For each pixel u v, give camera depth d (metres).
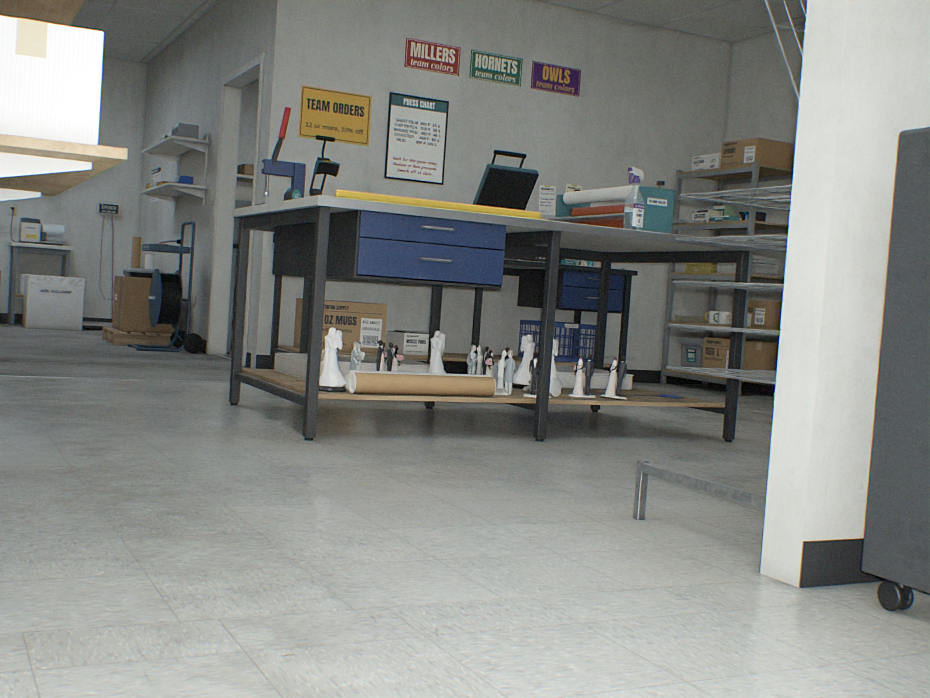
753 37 8.494
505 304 7.972
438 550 2.431
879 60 2.315
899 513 2.128
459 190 7.739
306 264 4.564
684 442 4.788
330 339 4.221
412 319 7.649
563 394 4.828
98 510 2.596
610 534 2.731
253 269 7.310
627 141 8.344
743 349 7.798
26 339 8.583
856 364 2.349
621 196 5.150
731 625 2.000
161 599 1.915
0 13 2.665
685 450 4.511
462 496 3.113
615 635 1.890
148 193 9.474
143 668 1.572
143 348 8.212
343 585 2.088
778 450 2.392
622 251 5.669
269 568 2.175
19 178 2.414
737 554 2.603
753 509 3.231
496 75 7.800
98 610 1.827
